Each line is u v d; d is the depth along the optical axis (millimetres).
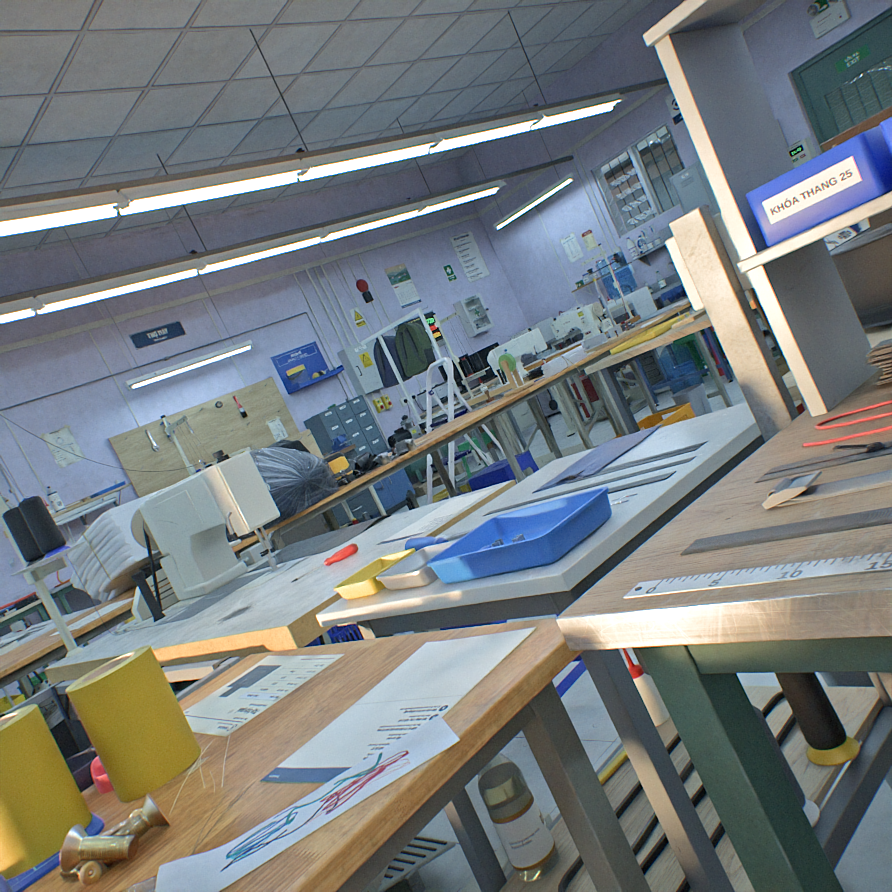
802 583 500
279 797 664
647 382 7352
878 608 459
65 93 5183
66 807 798
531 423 9749
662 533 712
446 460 5666
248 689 1021
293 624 1290
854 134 3636
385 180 10040
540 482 1474
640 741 949
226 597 1907
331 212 9435
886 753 1232
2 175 5858
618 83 9078
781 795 622
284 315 8744
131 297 7807
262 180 5197
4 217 4153
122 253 7858
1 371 7020
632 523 971
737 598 519
